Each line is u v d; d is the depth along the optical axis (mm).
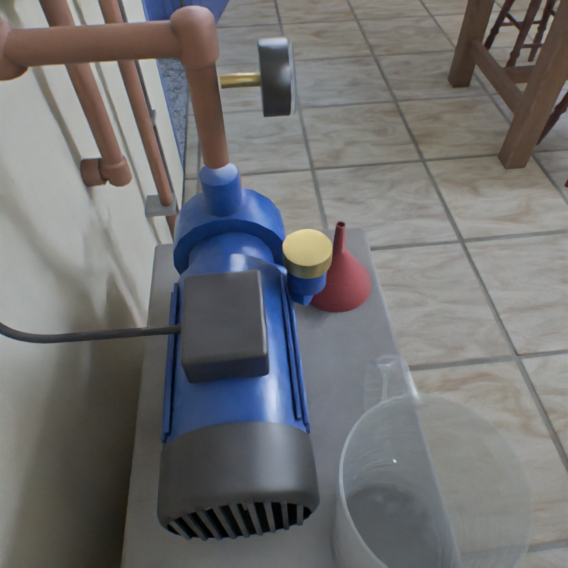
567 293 1201
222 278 406
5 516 389
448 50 2066
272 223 522
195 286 400
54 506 473
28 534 421
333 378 551
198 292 396
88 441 572
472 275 1242
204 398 374
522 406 1008
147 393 541
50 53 355
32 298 468
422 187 1474
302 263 437
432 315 1162
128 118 903
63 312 536
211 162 450
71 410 532
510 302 1184
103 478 608
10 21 476
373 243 1321
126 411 726
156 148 870
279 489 333
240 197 498
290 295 486
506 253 1291
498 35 2153
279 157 1579
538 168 1528
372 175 1514
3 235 426
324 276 471
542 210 1400
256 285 401
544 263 1266
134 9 1043
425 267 1262
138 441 506
